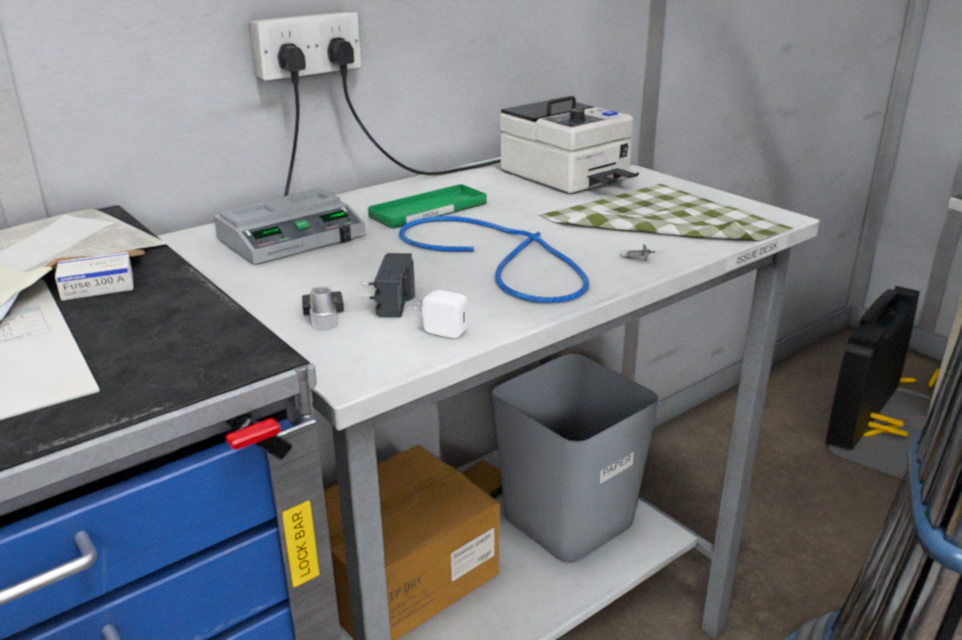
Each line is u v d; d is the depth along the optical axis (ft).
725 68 6.608
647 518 5.580
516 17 5.161
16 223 3.802
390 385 2.860
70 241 3.508
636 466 5.201
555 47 5.441
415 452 5.330
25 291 3.087
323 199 4.157
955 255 8.449
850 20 7.475
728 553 5.232
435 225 4.250
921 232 8.659
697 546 5.473
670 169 6.624
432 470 5.161
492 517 4.890
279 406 2.679
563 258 3.802
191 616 2.673
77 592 2.387
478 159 5.371
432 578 4.702
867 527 6.538
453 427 6.113
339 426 2.770
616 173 4.709
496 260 3.835
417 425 5.876
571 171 4.587
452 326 3.122
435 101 5.007
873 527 6.537
